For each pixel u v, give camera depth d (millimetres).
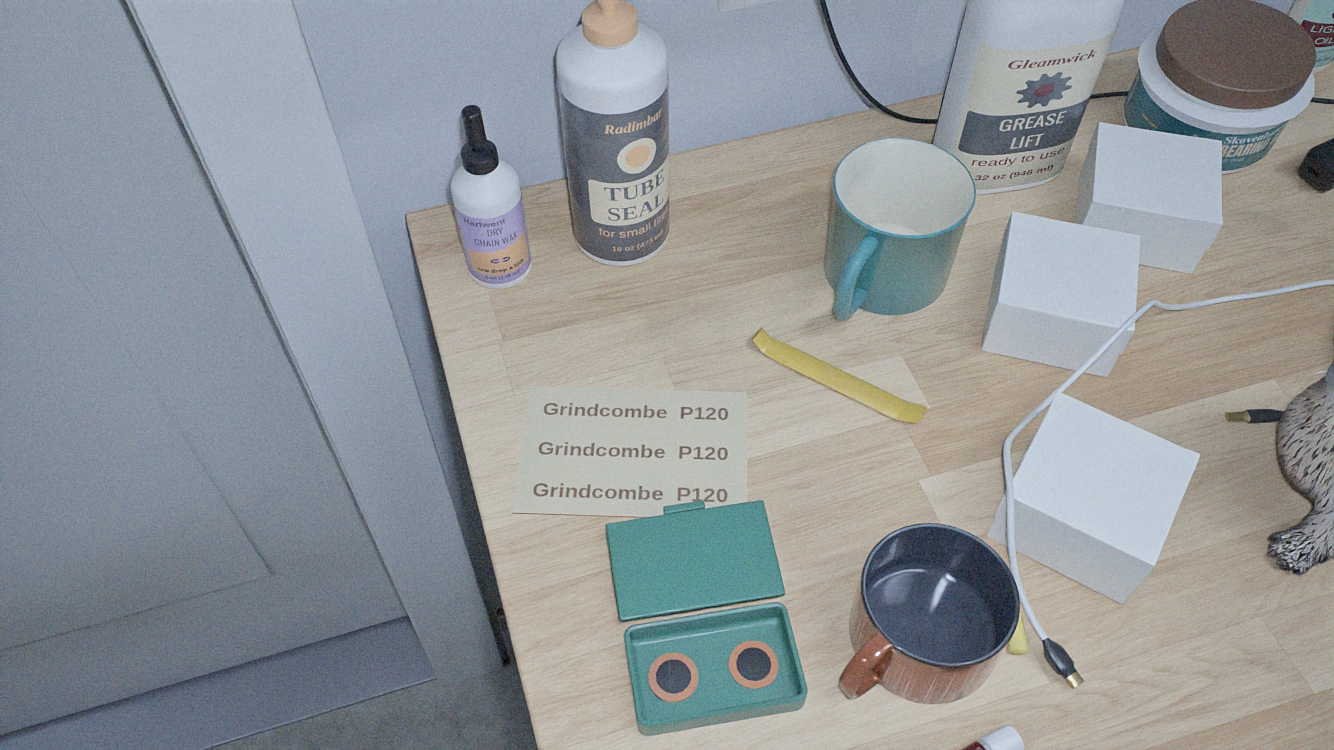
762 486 675
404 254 875
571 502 668
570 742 584
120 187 865
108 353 989
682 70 820
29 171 832
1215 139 799
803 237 798
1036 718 591
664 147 718
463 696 1483
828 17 728
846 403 712
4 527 1128
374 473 1067
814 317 754
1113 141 780
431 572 1246
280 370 1079
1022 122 766
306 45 698
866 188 772
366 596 1463
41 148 820
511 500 671
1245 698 597
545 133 826
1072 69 736
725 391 718
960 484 676
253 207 779
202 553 1267
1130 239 725
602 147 692
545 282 774
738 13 796
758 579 615
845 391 711
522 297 766
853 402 712
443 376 1006
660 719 573
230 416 1108
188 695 1483
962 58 750
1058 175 833
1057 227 732
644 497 670
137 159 851
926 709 594
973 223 805
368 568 1411
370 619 1514
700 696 595
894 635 613
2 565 1174
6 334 938
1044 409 708
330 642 1525
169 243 921
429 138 795
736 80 843
